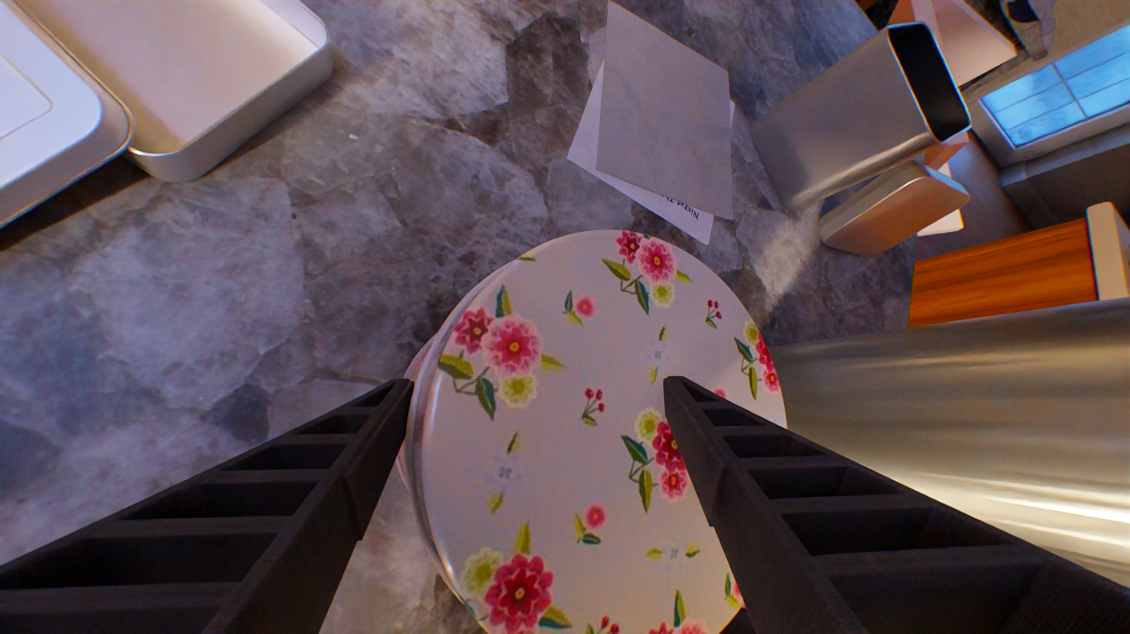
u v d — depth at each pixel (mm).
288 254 155
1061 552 121
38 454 117
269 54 165
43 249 125
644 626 85
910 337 176
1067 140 2789
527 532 78
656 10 284
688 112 276
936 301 1189
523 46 225
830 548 60
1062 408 120
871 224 299
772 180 305
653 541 90
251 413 141
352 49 181
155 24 149
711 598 94
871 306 338
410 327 170
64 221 129
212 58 156
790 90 345
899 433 155
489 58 213
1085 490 114
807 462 67
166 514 56
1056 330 134
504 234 198
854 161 259
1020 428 127
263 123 156
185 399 134
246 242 150
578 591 80
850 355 190
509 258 197
